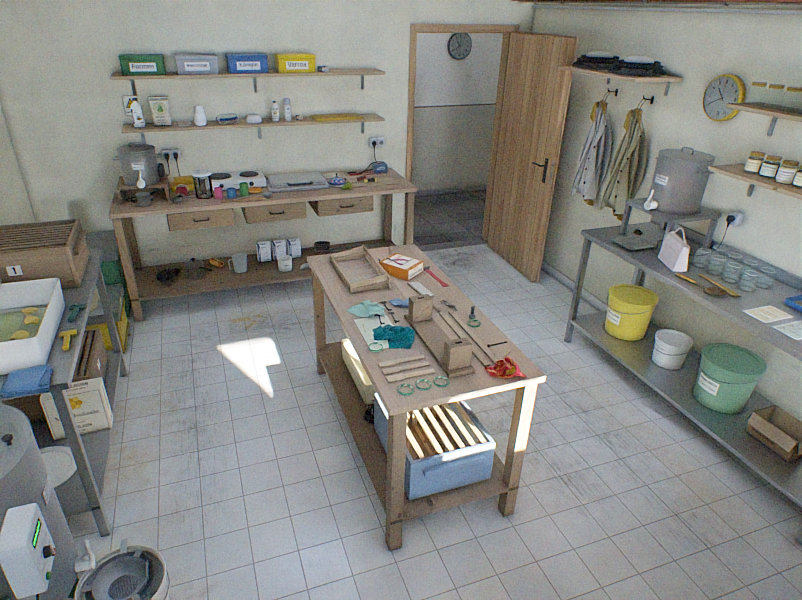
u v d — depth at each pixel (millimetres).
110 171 4244
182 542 2521
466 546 2532
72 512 2420
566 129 4613
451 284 3027
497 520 2663
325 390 3528
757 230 3151
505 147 5097
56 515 1814
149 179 3980
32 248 2733
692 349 3672
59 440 2803
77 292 2776
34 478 1682
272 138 4540
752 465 2753
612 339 3763
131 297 4127
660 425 3294
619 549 2534
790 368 3085
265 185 4384
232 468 2925
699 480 2915
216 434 3151
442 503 2497
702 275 3073
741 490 2860
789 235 2983
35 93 3858
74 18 3740
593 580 2394
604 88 4130
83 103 3981
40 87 3852
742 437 2923
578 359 3895
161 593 2061
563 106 4242
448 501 2508
